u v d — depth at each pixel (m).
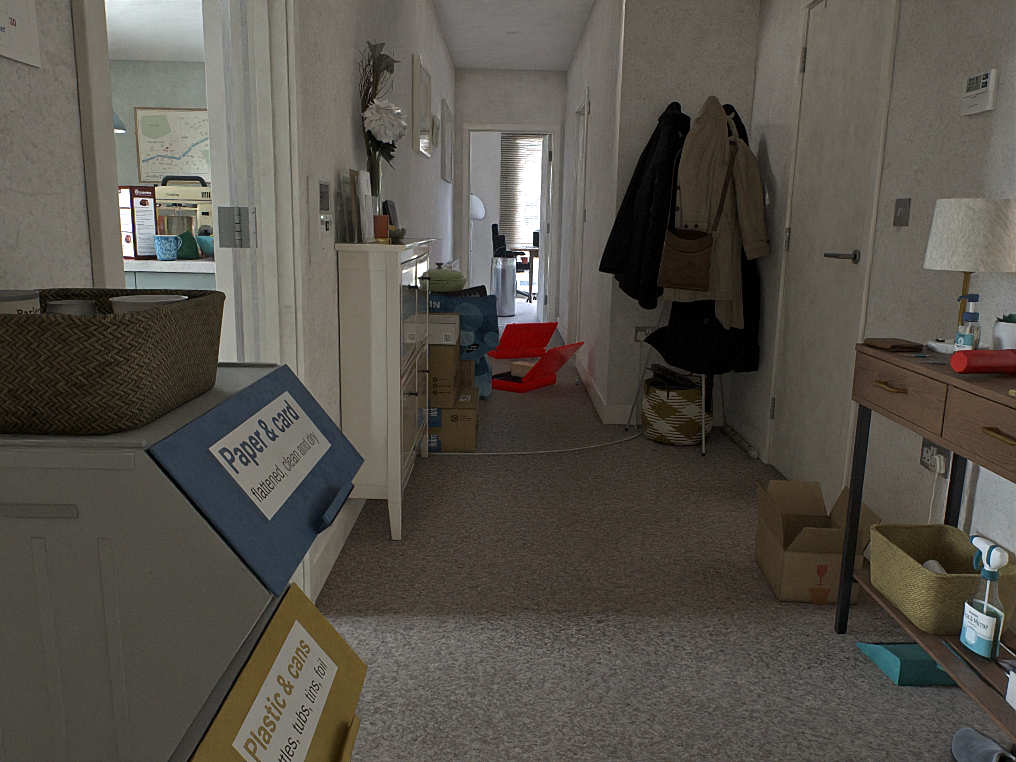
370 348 2.629
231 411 0.802
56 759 0.695
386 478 2.717
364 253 2.565
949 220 1.868
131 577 0.661
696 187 3.665
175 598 0.664
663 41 4.047
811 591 2.346
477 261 11.575
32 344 0.651
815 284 3.225
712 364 3.745
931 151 2.360
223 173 1.989
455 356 3.856
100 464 0.639
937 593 1.796
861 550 2.302
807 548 2.312
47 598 0.663
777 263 3.678
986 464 1.506
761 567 2.566
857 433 2.086
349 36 2.699
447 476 3.457
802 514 2.620
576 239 6.848
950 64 2.268
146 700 0.683
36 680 0.680
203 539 0.654
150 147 8.076
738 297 3.758
